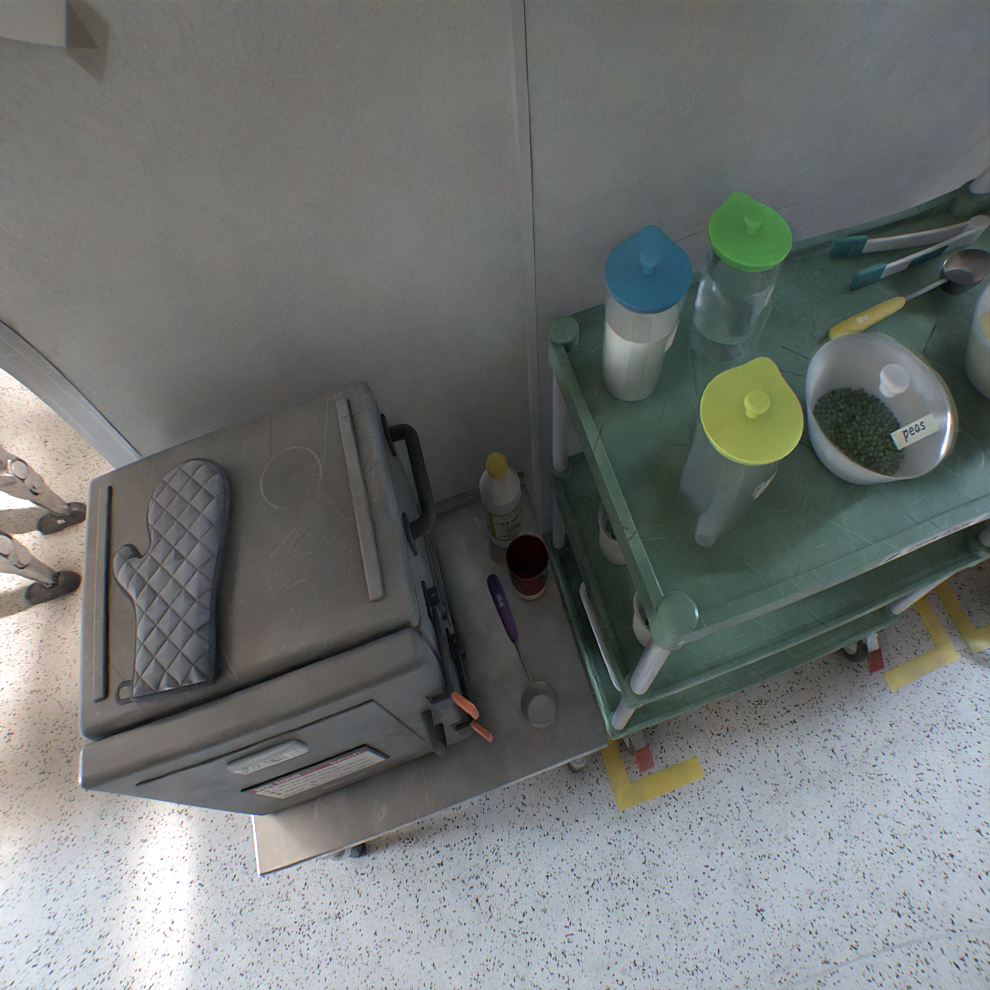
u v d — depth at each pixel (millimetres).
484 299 861
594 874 1368
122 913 1414
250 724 601
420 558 830
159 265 657
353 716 664
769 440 576
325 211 678
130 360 744
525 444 1200
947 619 1518
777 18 651
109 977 1365
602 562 1094
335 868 1422
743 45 661
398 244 745
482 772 1008
